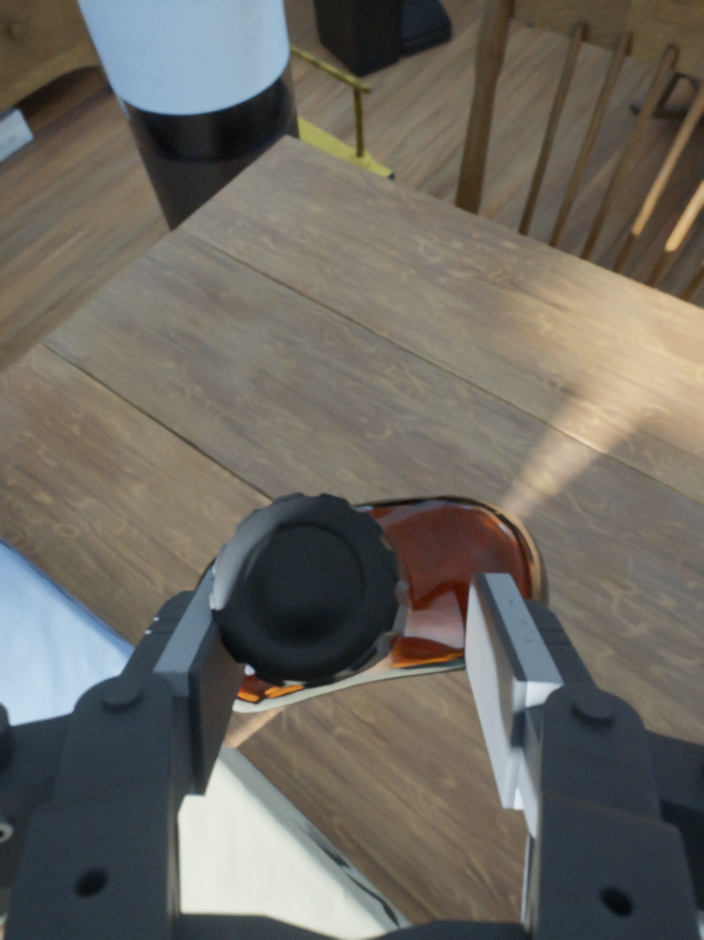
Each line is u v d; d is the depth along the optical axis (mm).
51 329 1638
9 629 363
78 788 66
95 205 1870
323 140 1389
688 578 470
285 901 292
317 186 714
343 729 432
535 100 1994
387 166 1881
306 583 95
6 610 369
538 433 539
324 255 659
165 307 636
